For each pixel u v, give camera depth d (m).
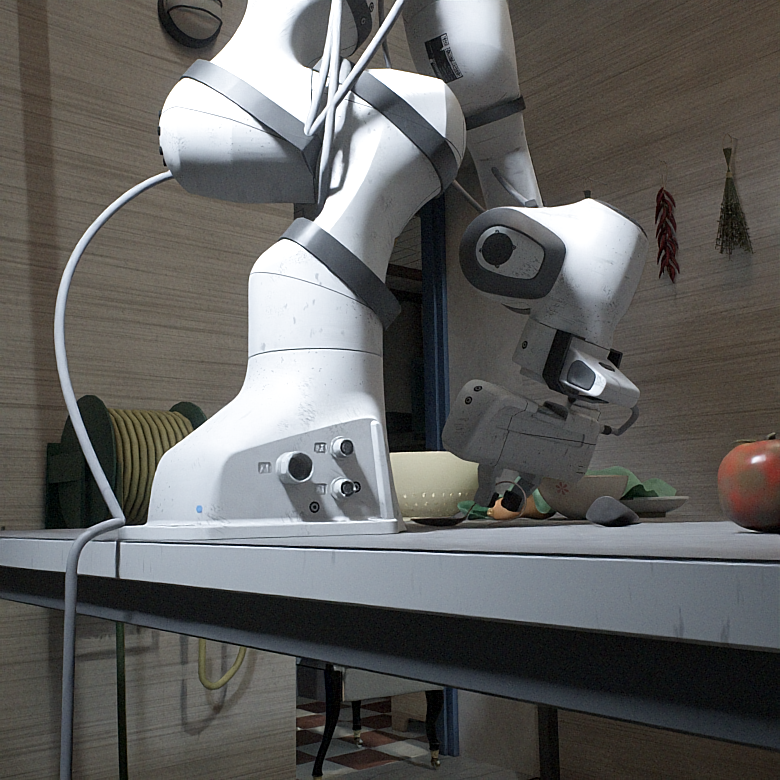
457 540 0.493
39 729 1.942
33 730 1.934
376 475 0.689
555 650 0.340
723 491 0.524
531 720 2.936
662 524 0.843
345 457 0.676
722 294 2.524
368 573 0.413
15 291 2.011
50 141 2.100
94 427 1.864
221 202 2.379
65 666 0.586
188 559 0.547
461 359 3.298
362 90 0.724
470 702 3.147
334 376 0.695
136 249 2.209
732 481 0.516
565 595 0.325
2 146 2.028
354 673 2.827
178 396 2.238
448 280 3.380
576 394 0.915
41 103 2.096
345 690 2.805
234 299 2.372
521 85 3.164
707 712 0.291
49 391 2.035
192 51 2.373
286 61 0.740
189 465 0.642
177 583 0.556
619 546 0.378
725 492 0.522
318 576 0.443
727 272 2.517
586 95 2.940
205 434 0.664
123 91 2.233
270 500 0.644
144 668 2.106
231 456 0.633
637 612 0.302
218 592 0.537
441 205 3.412
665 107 2.708
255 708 2.280
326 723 2.777
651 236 2.714
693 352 2.580
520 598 0.342
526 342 0.904
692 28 2.656
